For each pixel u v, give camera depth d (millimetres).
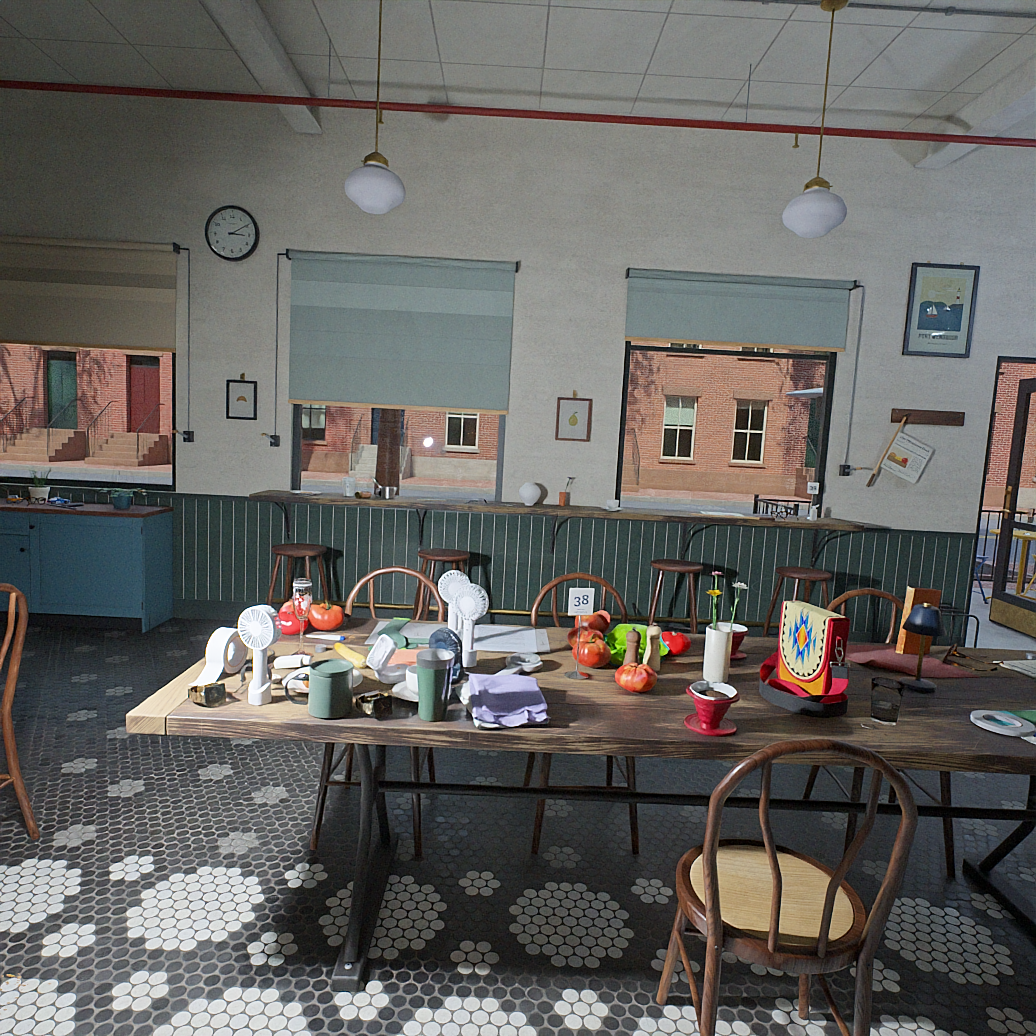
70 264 4751
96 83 4644
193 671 1853
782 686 1917
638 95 4428
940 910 2217
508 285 4788
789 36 3712
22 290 4762
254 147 4695
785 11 3502
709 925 1395
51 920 1972
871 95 4279
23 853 2264
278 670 1894
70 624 4694
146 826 2448
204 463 4921
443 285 4786
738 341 4827
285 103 4000
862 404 4907
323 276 4774
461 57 4088
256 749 3066
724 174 4733
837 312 4810
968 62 3868
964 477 4967
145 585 4623
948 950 2039
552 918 2087
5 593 4595
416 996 1773
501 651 2162
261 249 4767
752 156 4722
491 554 5001
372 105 3992
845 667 1761
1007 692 2024
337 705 1595
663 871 2344
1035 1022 1793
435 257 4780
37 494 4739
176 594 5018
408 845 2416
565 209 4751
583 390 4884
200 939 1930
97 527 4552
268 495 4569
